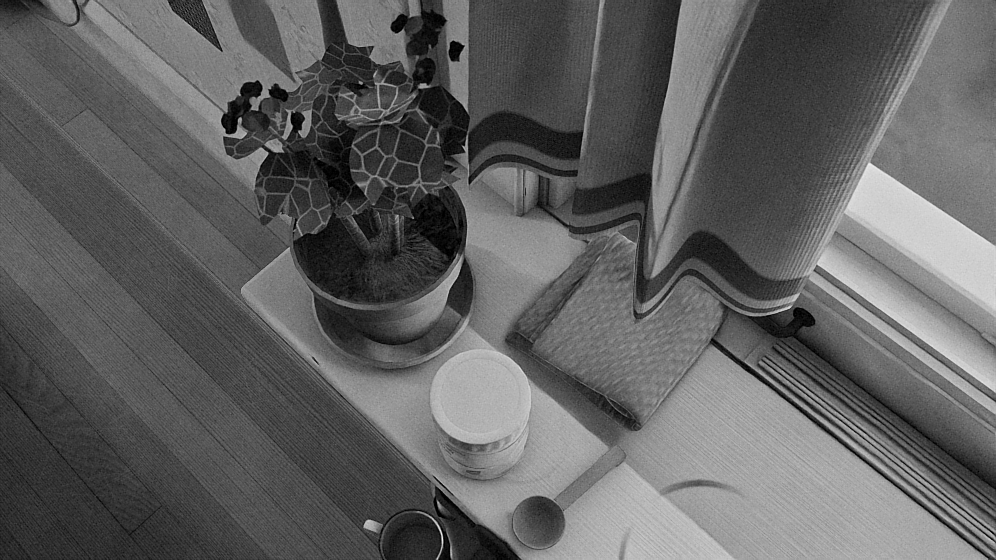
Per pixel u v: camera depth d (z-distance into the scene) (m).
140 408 1.399
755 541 0.691
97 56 1.711
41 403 1.404
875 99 0.418
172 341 1.448
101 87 1.678
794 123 0.467
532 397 0.744
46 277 1.503
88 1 1.528
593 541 0.692
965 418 0.676
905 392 0.708
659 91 0.543
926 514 0.698
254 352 1.438
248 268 1.505
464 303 0.774
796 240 0.538
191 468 1.356
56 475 1.354
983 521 0.687
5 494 1.342
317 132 0.554
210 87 1.380
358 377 0.754
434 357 0.761
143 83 1.604
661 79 0.532
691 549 0.689
